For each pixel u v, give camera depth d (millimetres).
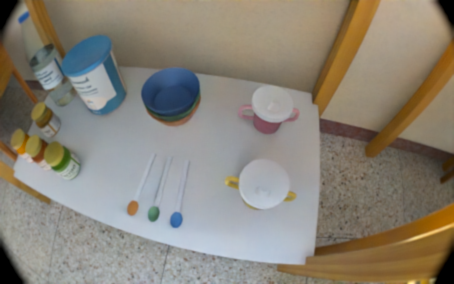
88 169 444
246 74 623
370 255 188
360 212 633
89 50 405
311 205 431
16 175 411
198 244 388
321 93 518
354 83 557
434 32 314
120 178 441
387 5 327
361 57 476
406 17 327
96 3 445
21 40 544
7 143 683
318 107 564
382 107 602
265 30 484
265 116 437
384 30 385
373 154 708
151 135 494
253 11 445
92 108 484
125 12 477
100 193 421
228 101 548
